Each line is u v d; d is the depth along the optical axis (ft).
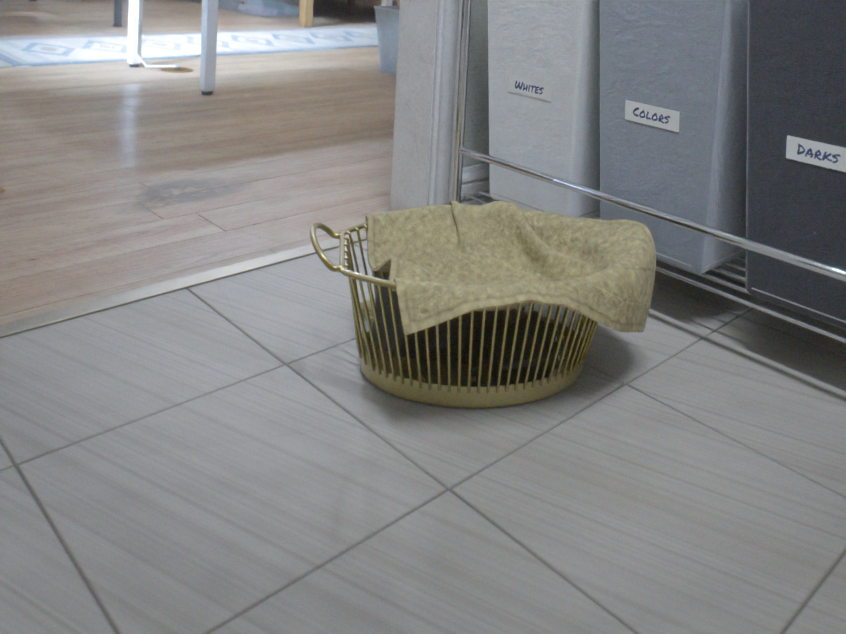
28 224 5.088
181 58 11.705
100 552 2.500
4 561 2.438
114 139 7.181
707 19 4.054
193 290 4.325
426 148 5.376
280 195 5.962
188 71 10.658
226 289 4.362
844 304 3.648
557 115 4.790
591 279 3.395
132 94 9.082
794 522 2.837
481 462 3.052
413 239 3.984
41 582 2.371
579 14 4.641
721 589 2.514
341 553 2.568
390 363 3.708
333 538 2.620
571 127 4.722
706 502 2.910
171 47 12.577
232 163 6.688
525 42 4.936
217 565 2.479
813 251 3.736
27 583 2.364
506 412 3.389
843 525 2.838
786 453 3.234
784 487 3.022
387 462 3.015
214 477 2.872
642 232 3.775
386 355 3.776
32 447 2.969
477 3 5.572
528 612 2.378
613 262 3.658
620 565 2.585
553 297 3.246
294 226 5.356
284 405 3.333
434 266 3.904
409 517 2.735
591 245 3.917
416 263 3.882
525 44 4.937
